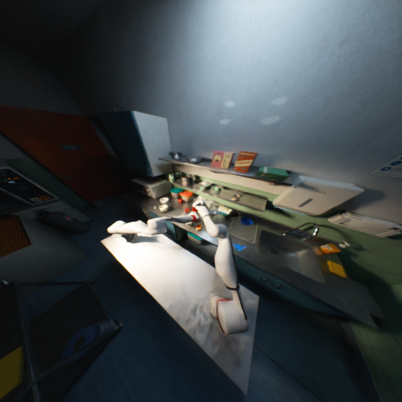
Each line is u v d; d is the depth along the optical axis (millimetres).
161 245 851
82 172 1808
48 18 740
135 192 1554
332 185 568
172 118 890
